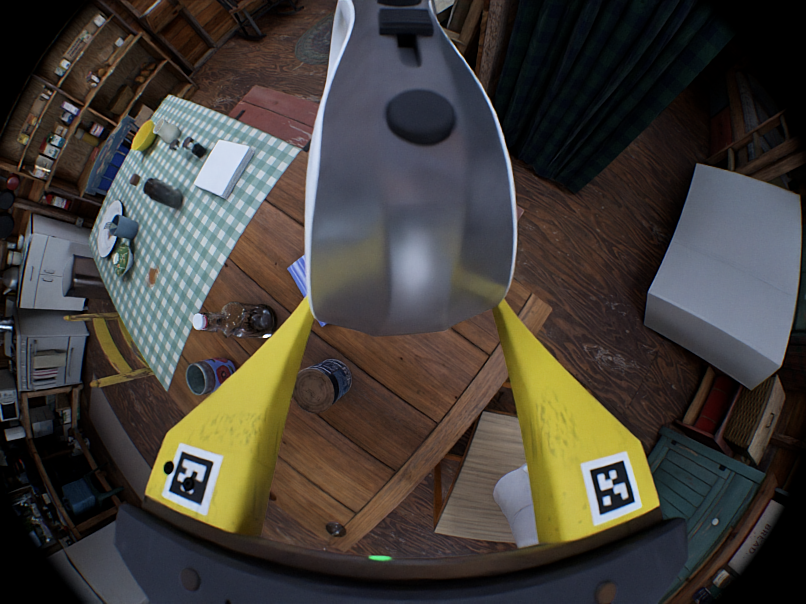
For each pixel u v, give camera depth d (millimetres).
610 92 533
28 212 866
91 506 1151
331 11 1524
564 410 69
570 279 1223
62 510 783
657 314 980
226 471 55
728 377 859
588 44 430
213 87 1617
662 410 1097
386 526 1267
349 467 561
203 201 648
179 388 631
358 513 552
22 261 823
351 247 59
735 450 592
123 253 636
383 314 77
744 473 391
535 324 529
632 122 580
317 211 57
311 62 1483
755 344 460
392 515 1267
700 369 1062
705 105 1058
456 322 100
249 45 1613
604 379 1171
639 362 1144
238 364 606
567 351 1208
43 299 1121
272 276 604
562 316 1221
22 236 816
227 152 617
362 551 1273
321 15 1533
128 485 1575
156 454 1504
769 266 462
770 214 469
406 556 1240
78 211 1458
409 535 1248
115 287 699
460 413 539
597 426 63
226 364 557
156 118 736
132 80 1044
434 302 71
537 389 76
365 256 59
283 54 1535
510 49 626
